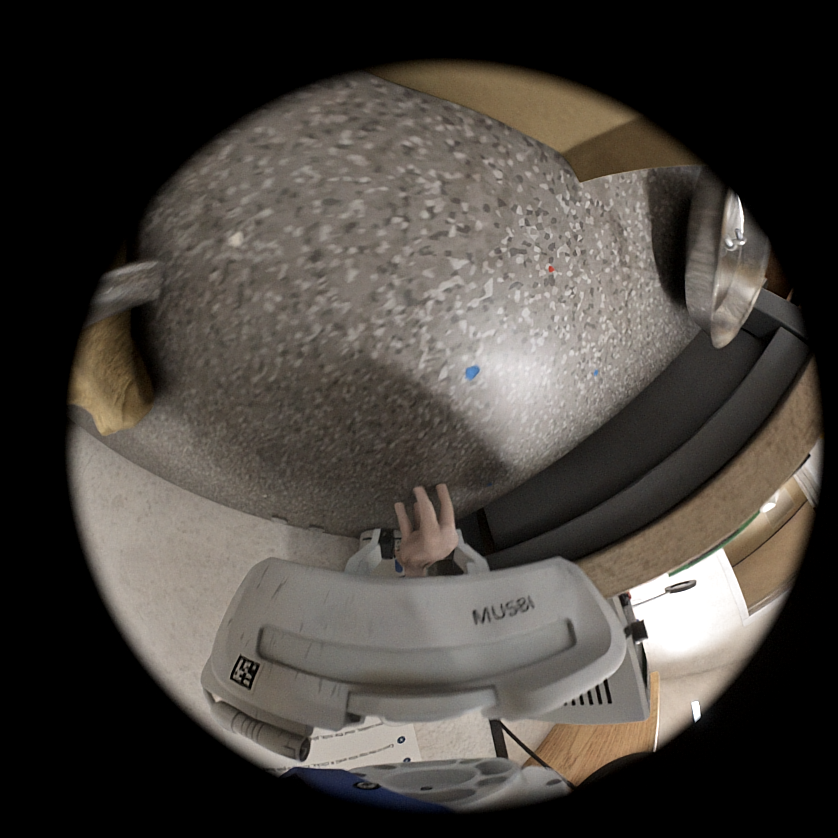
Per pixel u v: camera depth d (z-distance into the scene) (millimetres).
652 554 71
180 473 76
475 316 55
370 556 102
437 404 80
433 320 54
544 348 66
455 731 76
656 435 133
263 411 64
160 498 69
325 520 162
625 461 157
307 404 68
